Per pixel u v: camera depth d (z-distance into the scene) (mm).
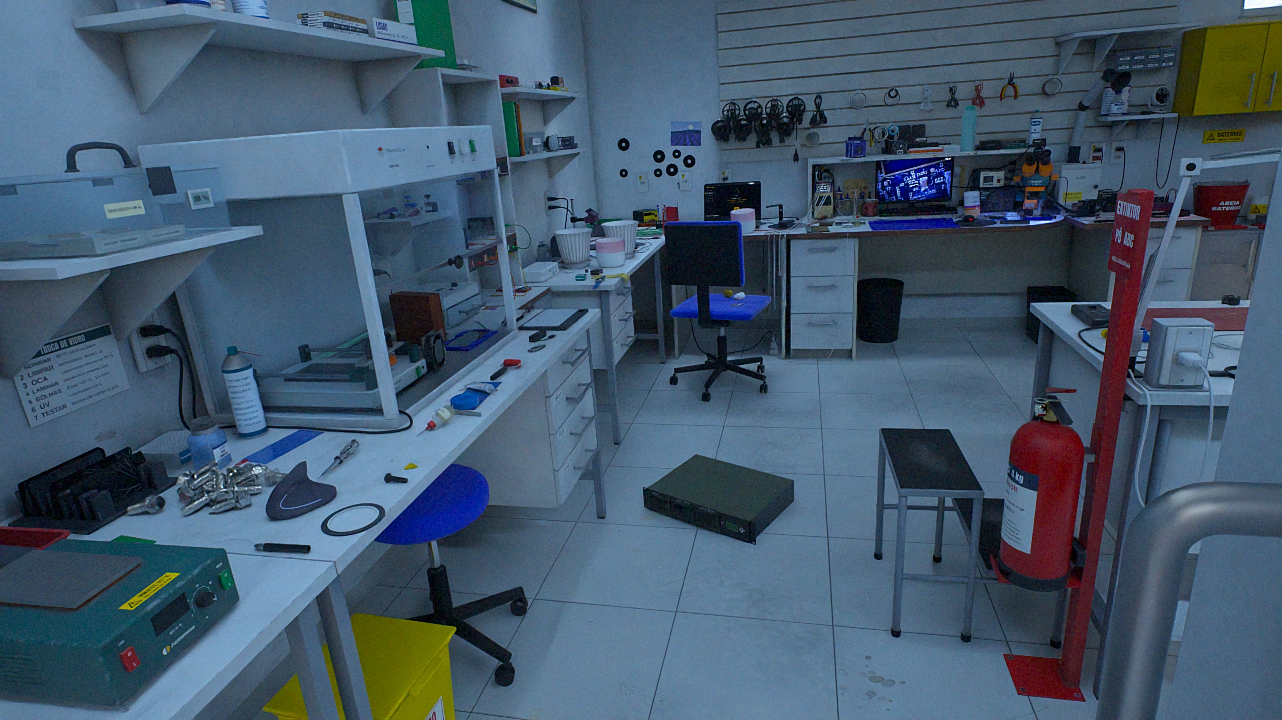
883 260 4476
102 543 964
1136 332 1495
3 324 1201
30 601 827
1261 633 316
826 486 2746
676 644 1968
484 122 2838
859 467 2874
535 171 3714
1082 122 3954
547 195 3864
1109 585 1618
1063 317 1959
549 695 1821
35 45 1294
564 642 2007
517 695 1828
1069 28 3926
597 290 3056
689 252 3473
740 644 1951
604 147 4715
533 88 3247
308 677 1065
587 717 1744
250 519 1186
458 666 1944
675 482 2676
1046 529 1570
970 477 1827
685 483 2663
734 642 1960
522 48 3537
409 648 1482
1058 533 1569
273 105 1876
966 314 4542
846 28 4166
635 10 4406
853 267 3951
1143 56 3771
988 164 4224
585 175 4568
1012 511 1616
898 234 3815
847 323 4056
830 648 1912
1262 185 3974
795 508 2607
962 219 3889
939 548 2224
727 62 4367
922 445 2018
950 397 3498
